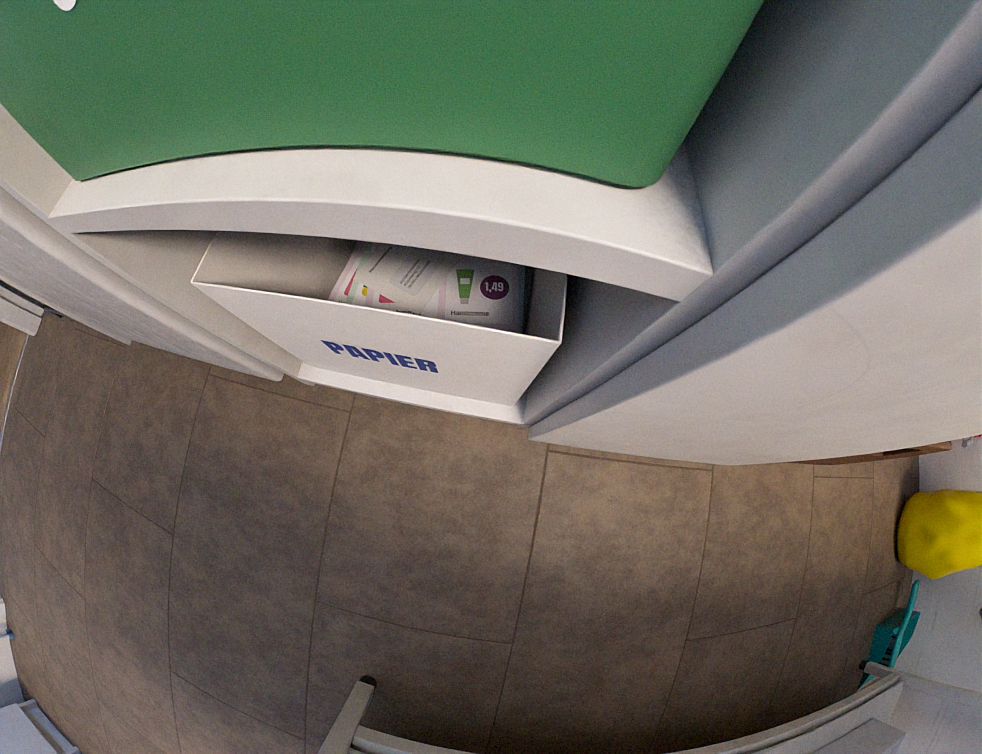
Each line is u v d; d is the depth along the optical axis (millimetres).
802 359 73
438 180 81
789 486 467
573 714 343
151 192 79
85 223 85
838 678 320
